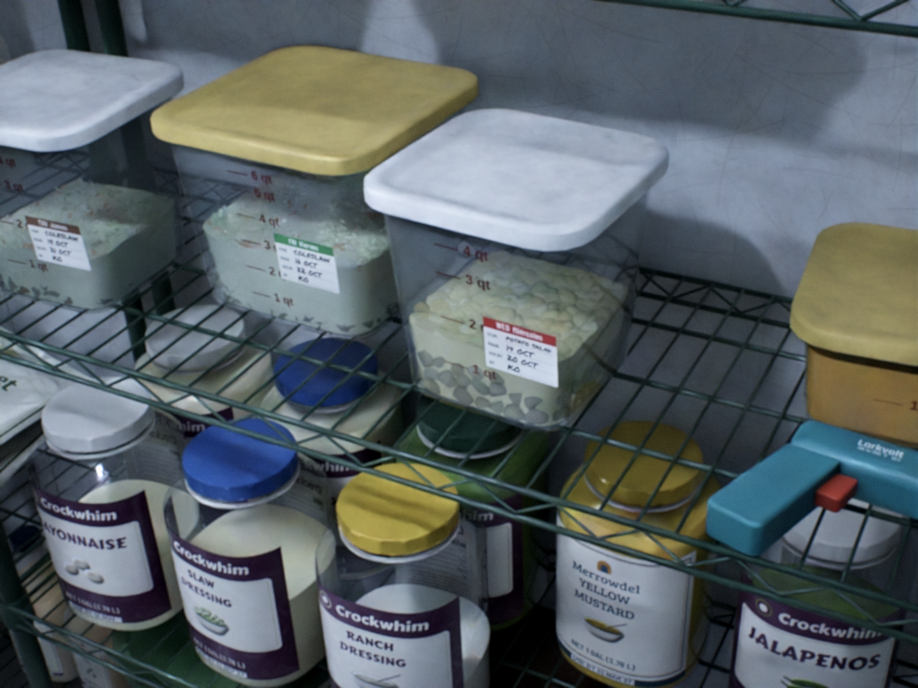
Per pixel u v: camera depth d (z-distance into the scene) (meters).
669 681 1.223
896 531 1.064
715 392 0.991
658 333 1.231
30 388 1.544
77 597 1.328
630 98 1.117
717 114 1.084
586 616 1.208
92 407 1.267
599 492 1.158
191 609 1.243
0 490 2.012
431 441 1.224
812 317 0.887
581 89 1.136
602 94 1.128
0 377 1.540
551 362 0.894
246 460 1.180
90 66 1.159
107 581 1.292
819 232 1.094
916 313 0.892
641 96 1.111
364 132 1.001
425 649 1.112
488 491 0.914
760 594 0.835
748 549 0.819
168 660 1.416
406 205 0.875
